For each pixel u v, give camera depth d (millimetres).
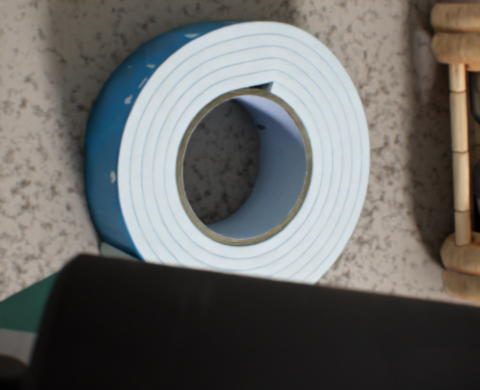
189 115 311
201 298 77
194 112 312
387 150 375
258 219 338
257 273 328
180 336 73
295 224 332
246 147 349
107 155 309
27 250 320
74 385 69
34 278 322
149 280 79
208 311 76
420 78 377
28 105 315
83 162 324
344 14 360
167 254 313
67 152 322
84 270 79
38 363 70
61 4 316
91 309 74
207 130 342
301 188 332
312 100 330
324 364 73
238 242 324
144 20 328
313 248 336
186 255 316
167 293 77
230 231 335
